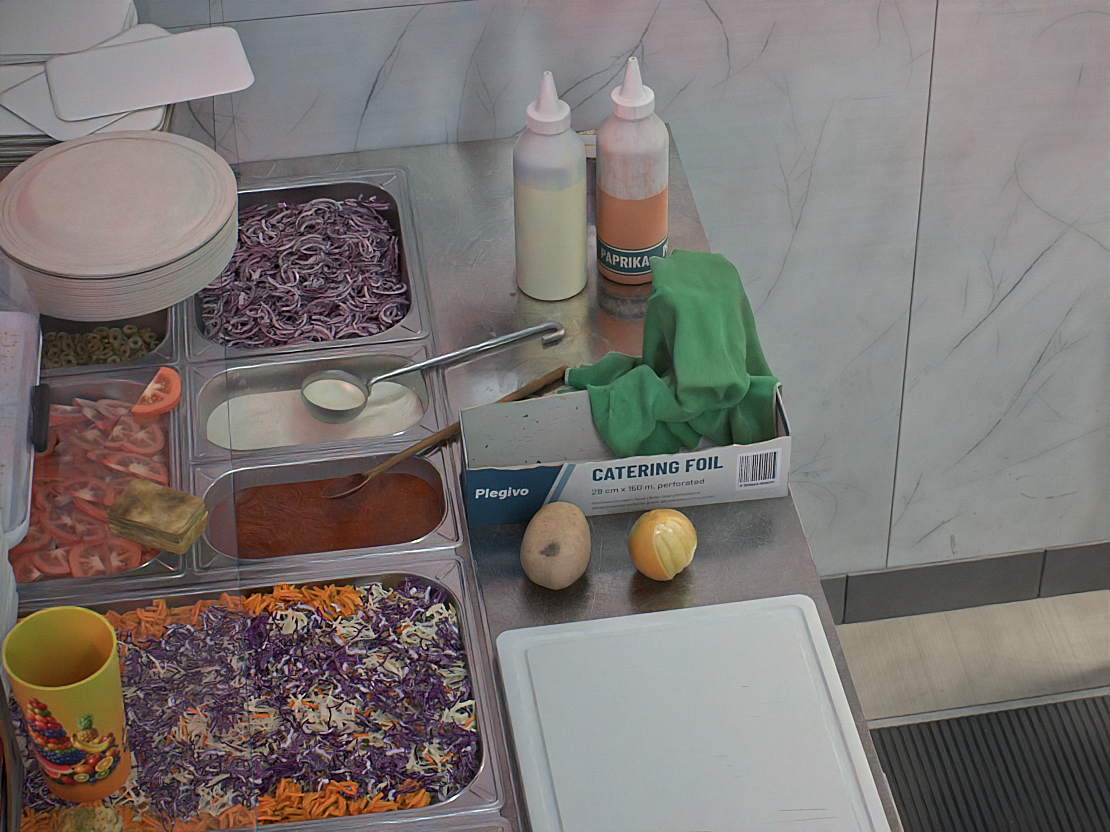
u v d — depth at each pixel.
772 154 2.965
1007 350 3.234
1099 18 2.933
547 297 2.608
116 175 2.140
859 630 3.477
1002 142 3.021
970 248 3.115
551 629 2.184
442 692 2.148
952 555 3.453
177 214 2.101
